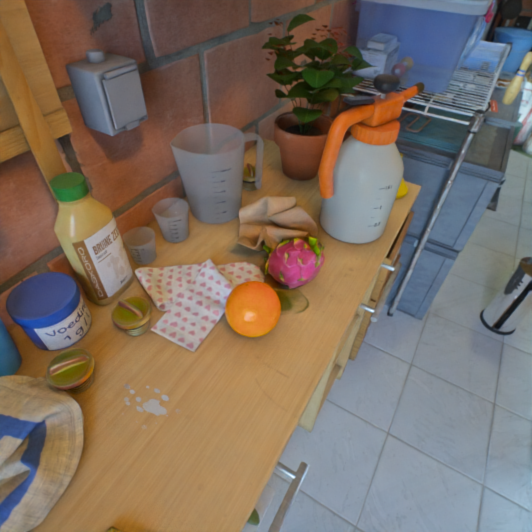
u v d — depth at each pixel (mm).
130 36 514
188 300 553
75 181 434
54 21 422
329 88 773
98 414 432
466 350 1513
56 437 399
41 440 396
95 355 488
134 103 489
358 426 1274
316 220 716
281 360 493
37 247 514
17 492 347
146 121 596
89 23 458
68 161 504
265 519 1072
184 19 584
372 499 1118
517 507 1117
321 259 518
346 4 1094
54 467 367
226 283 566
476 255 1937
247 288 481
